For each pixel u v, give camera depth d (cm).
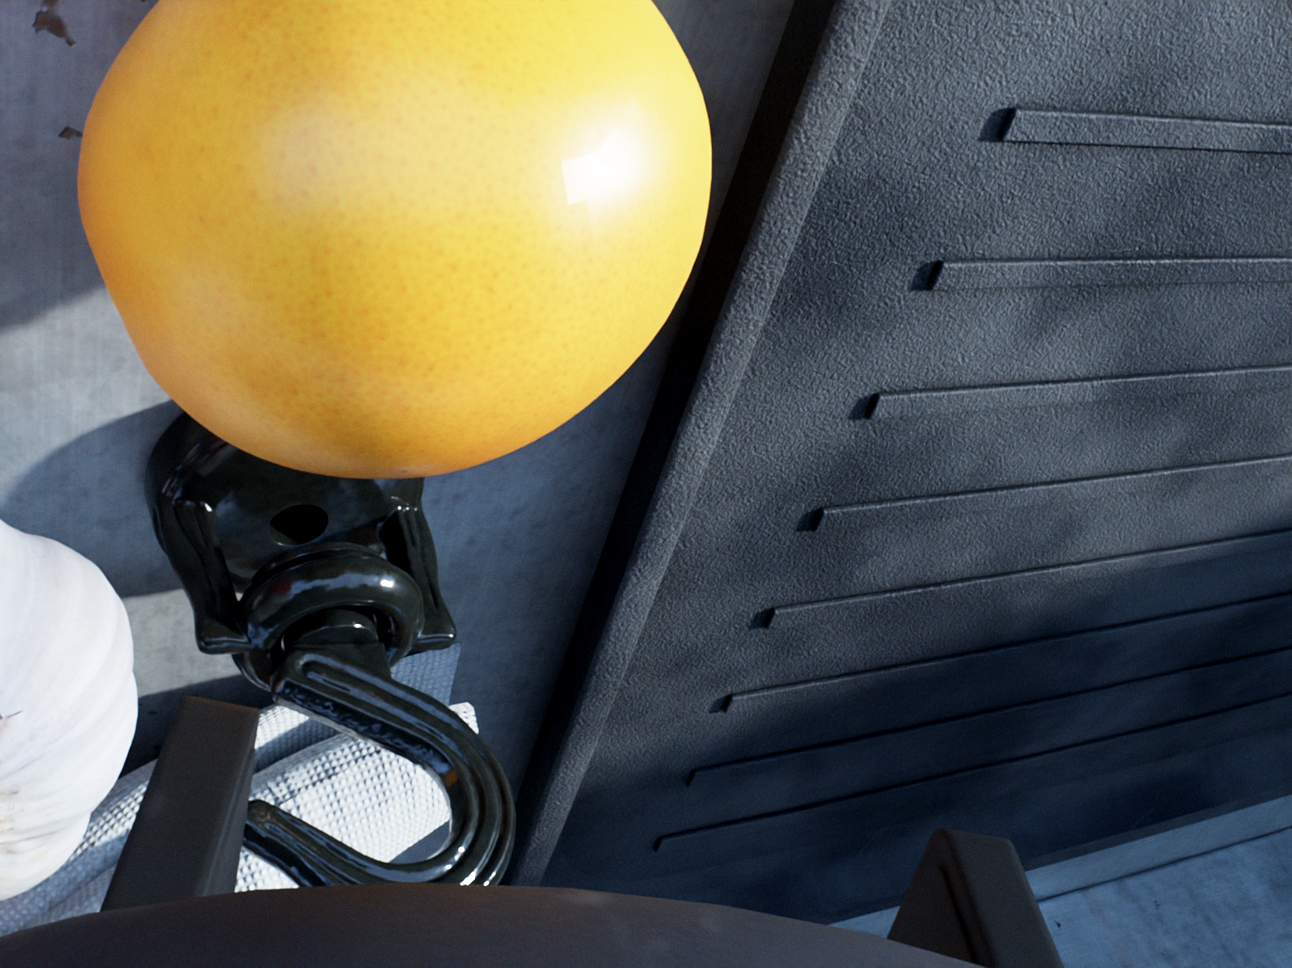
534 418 15.3
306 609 20.6
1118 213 25.8
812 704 35.3
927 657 35.7
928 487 30.1
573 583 29.0
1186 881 57.8
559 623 29.8
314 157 13.1
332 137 13.1
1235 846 59.9
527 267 13.9
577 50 14.0
